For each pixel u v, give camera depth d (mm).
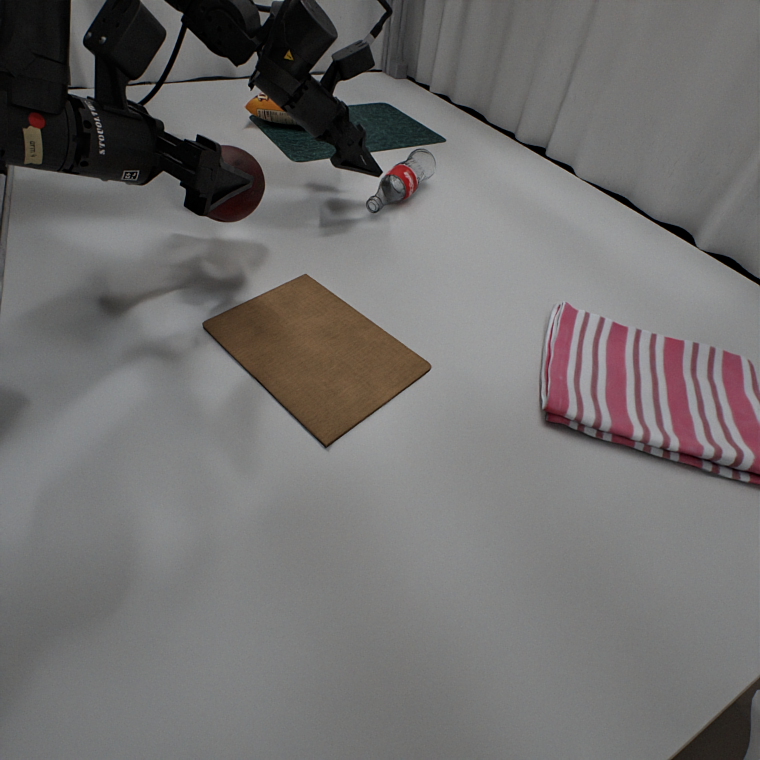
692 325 557
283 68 533
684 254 679
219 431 398
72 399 410
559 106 884
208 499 354
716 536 363
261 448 390
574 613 315
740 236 661
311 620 300
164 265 561
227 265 570
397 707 270
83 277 533
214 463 376
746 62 583
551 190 800
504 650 296
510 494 376
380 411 427
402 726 264
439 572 328
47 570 308
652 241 699
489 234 673
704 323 562
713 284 627
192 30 517
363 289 556
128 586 305
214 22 501
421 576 325
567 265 630
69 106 311
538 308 556
